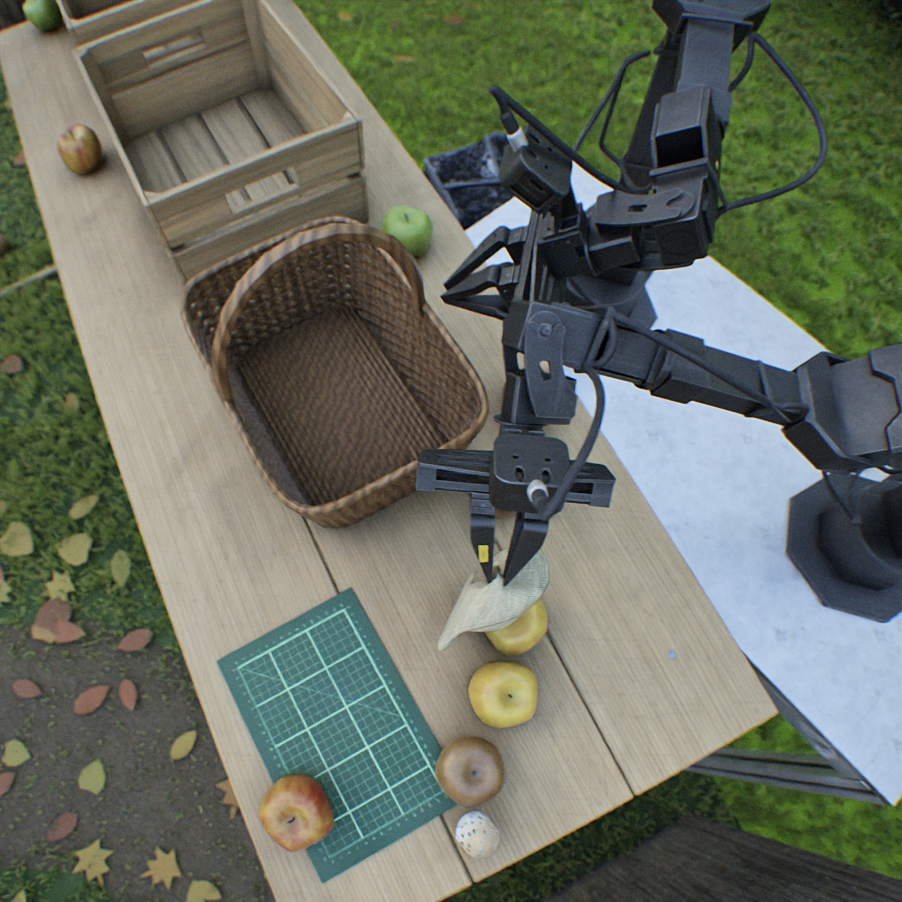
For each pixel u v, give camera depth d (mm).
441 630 670
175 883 1263
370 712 642
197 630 679
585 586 680
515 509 355
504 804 610
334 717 642
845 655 699
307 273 739
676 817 1272
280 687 654
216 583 696
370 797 615
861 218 1776
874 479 771
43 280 1816
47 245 1824
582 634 663
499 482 343
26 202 1935
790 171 1842
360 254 718
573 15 2149
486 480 451
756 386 431
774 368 442
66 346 1716
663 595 673
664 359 406
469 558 695
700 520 761
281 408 756
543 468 347
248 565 702
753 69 2044
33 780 1340
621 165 647
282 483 624
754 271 1717
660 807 1280
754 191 1815
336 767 625
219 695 655
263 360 784
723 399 430
